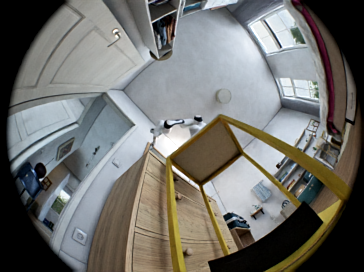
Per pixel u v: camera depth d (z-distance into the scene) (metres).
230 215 0.865
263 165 2.514
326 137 0.970
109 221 0.273
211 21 1.941
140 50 1.367
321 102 0.444
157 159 0.662
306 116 2.048
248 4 0.984
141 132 1.799
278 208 1.357
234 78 2.668
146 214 0.285
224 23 1.982
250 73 2.664
